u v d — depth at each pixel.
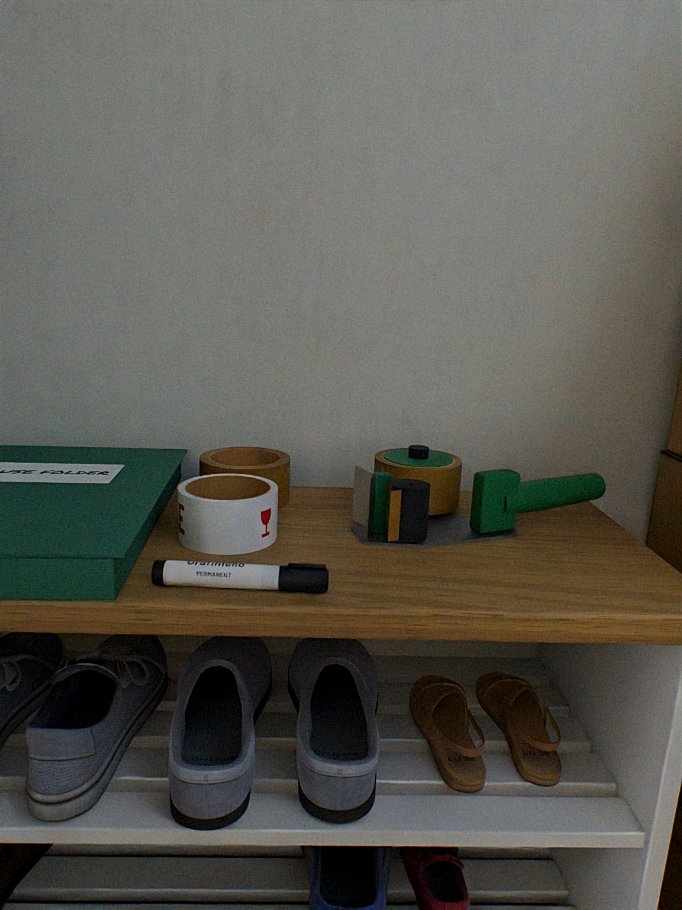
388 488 0.638
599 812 0.608
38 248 0.753
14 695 0.680
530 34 0.716
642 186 0.756
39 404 0.795
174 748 0.587
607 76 0.728
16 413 0.796
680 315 0.792
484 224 0.761
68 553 0.495
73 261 0.757
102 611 0.500
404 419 0.812
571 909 0.727
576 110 0.735
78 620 0.502
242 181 0.742
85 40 0.704
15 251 0.753
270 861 0.772
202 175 0.739
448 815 0.598
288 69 0.717
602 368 0.805
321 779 0.577
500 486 0.654
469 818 0.595
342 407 0.807
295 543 0.628
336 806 0.575
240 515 0.591
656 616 0.517
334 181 0.745
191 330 0.779
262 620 0.506
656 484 0.815
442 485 0.691
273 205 0.749
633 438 0.827
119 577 0.515
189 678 0.661
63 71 0.711
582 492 0.706
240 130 0.730
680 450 0.761
